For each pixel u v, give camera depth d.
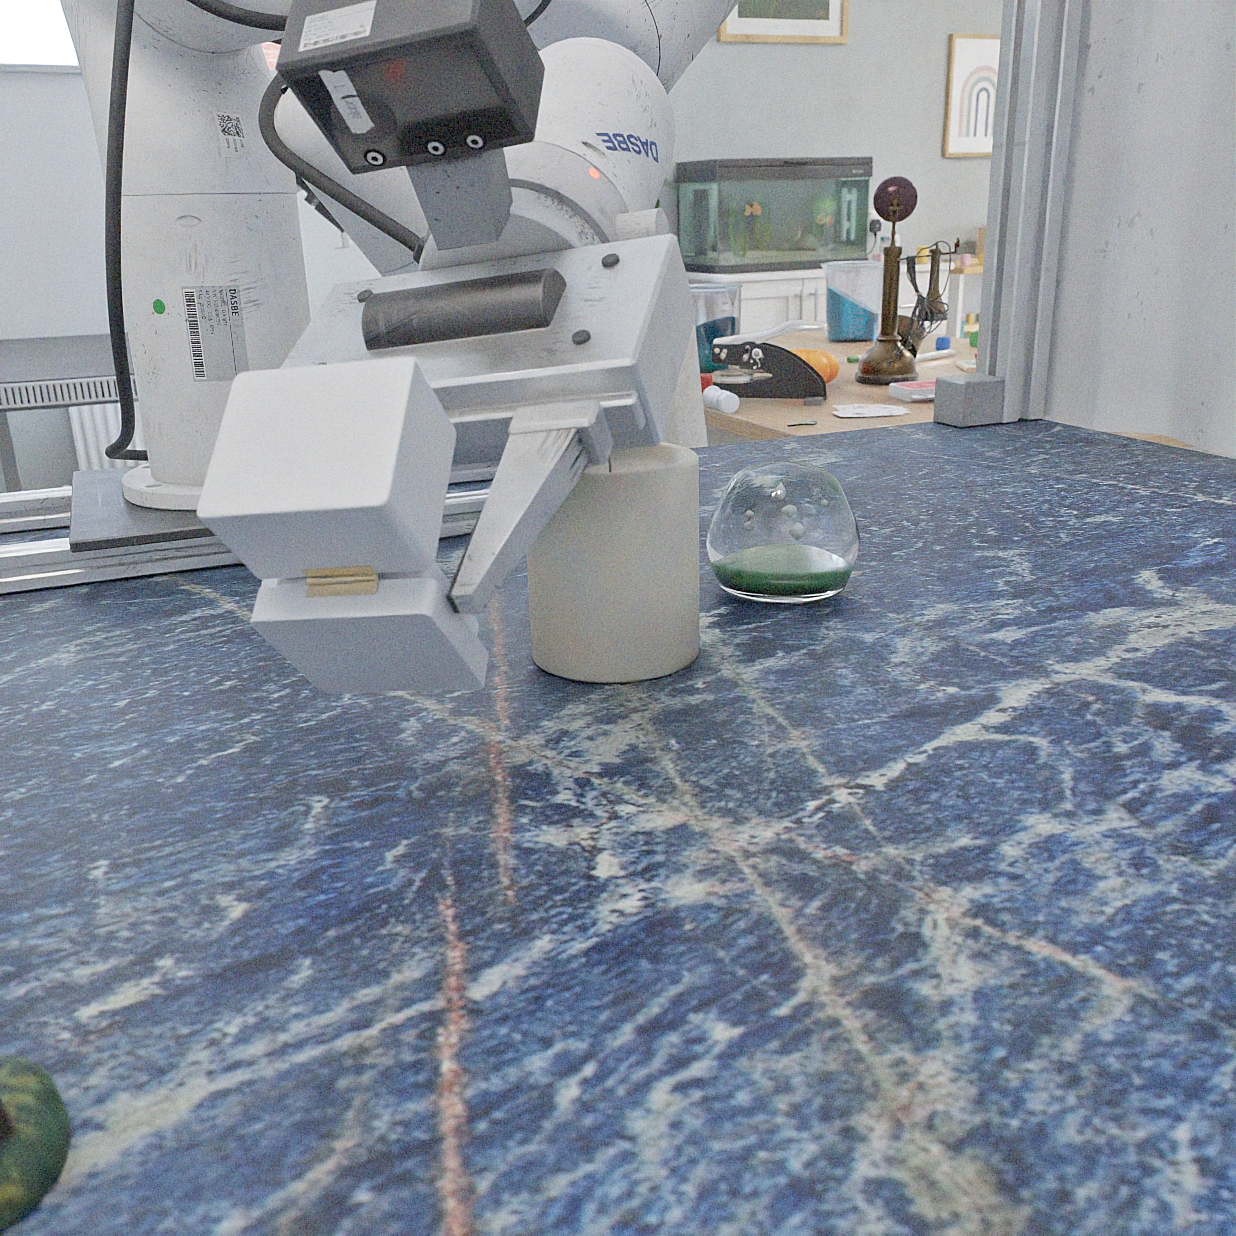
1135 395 0.887
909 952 0.289
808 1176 0.224
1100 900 0.308
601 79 0.471
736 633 0.504
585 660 0.451
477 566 0.323
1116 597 0.535
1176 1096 0.241
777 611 0.529
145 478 0.656
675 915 0.306
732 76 4.218
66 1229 0.217
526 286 0.377
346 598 0.316
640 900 0.313
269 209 0.611
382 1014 0.272
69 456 3.711
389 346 0.395
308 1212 0.219
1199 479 0.746
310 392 0.310
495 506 0.338
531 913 0.308
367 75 0.353
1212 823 0.344
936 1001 0.271
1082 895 0.310
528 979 0.282
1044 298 0.923
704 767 0.385
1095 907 0.305
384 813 0.362
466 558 0.326
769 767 0.384
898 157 4.577
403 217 0.505
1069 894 0.311
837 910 0.306
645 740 0.406
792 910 0.307
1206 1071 0.248
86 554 0.590
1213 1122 0.235
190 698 0.452
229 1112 0.244
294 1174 0.228
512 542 0.330
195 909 0.315
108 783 0.386
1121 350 0.881
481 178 0.386
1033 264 0.920
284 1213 0.219
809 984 0.278
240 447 0.306
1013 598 0.538
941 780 0.373
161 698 0.453
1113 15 0.864
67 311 3.300
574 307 0.382
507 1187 0.223
